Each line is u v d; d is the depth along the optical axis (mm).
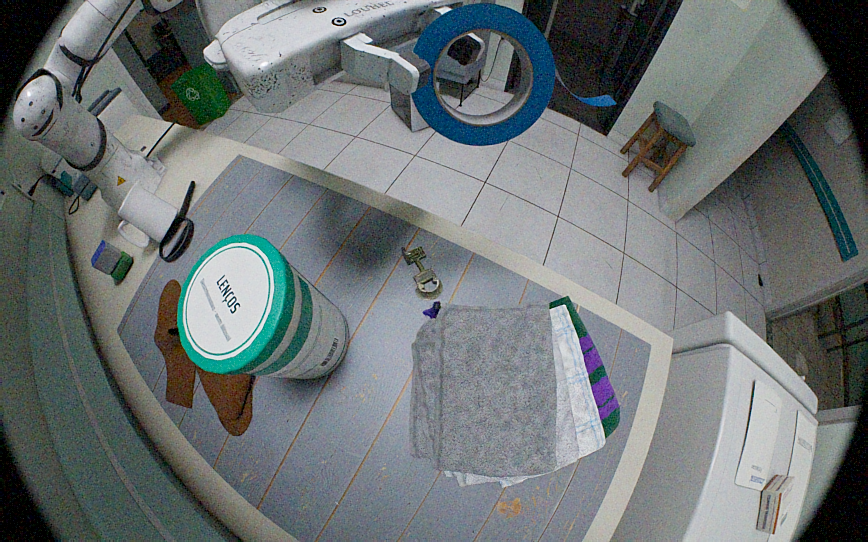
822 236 572
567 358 258
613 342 297
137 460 165
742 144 674
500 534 213
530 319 249
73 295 259
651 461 268
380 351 295
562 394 227
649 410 261
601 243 1255
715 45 607
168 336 262
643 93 1182
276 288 152
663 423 288
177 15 201
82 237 371
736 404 189
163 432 236
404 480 240
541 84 132
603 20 2058
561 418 219
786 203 955
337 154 1469
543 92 136
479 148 1490
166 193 401
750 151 660
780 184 1020
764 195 1235
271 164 411
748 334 228
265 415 261
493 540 210
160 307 303
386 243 346
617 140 1593
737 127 665
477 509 227
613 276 1183
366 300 317
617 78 1473
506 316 261
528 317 251
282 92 105
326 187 386
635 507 238
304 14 94
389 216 363
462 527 218
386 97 1713
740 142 677
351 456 249
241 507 212
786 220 957
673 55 847
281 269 157
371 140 1513
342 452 250
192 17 1072
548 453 192
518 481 222
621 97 1357
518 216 1302
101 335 279
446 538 213
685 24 644
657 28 809
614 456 241
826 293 522
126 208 258
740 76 580
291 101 115
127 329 287
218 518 200
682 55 807
